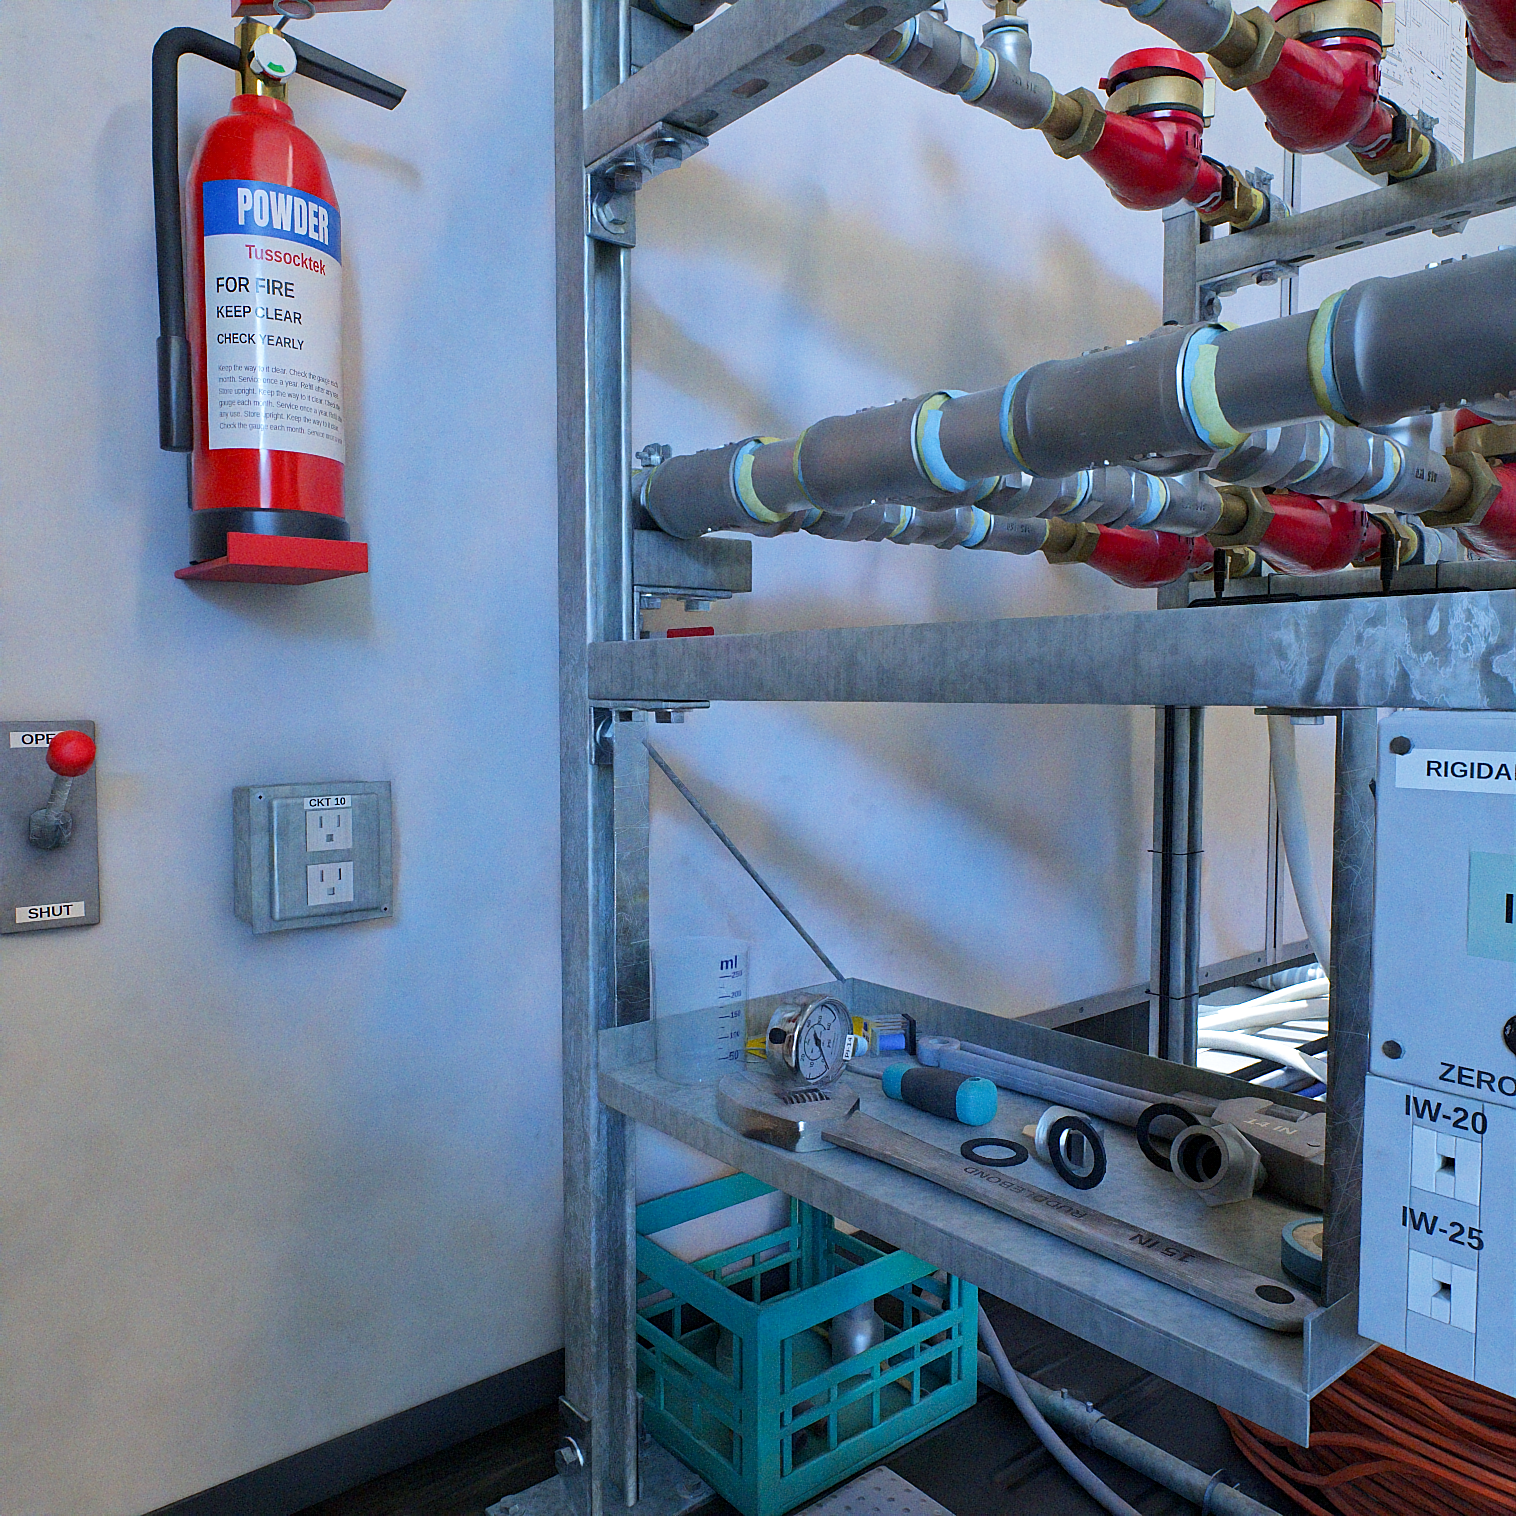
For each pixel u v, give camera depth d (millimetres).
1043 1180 678
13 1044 808
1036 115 1064
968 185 1372
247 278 772
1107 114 1120
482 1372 1042
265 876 857
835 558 1266
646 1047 896
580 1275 918
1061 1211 610
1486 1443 854
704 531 883
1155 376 571
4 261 786
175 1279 879
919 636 627
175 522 858
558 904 1070
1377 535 1138
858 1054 865
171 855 865
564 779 911
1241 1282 540
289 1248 931
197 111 856
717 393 1158
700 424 1147
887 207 1292
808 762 1253
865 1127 720
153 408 846
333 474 816
